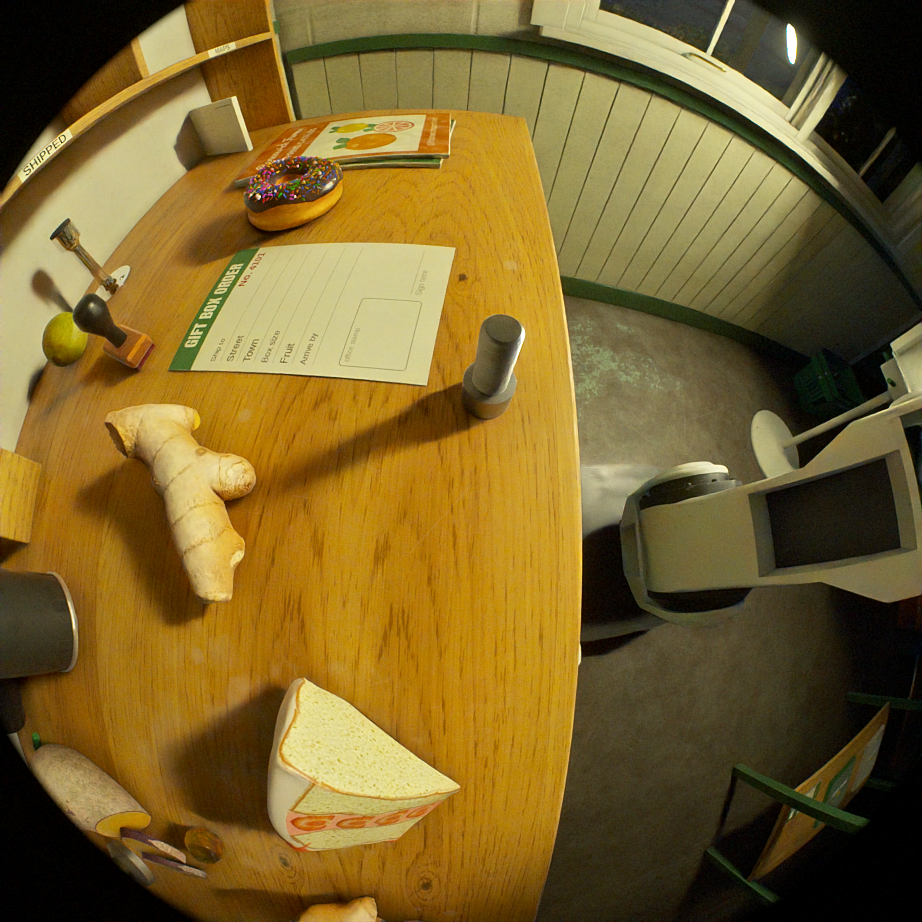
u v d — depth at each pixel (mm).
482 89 495
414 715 137
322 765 82
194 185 277
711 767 689
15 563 108
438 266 225
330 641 145
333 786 76
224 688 127
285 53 324
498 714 140
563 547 171
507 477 180
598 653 830
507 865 103
